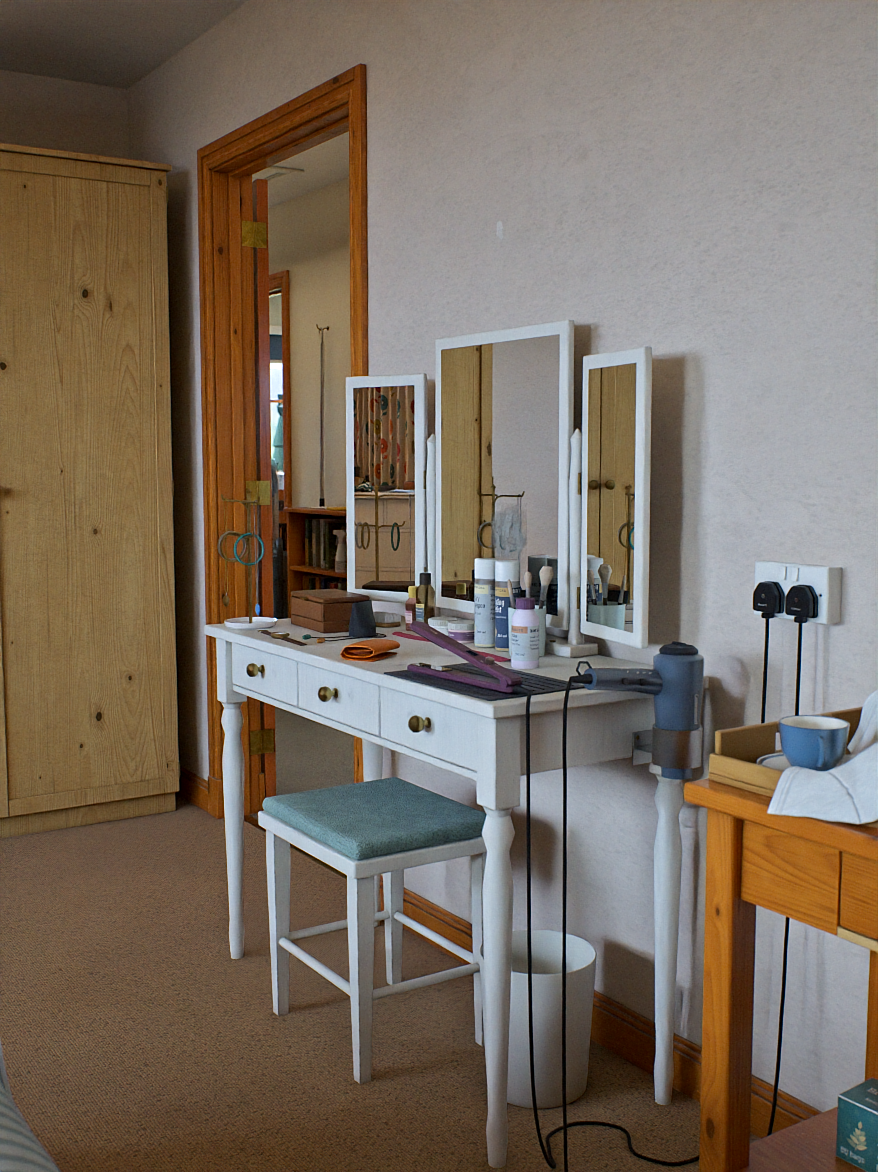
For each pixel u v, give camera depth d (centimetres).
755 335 202.0
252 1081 228.3
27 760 375.2
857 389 186.0
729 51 203.1
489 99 258.4
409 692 207.4
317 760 472.3
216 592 389.1
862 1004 191.3
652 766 214.9
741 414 205.5
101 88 428.7
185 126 392.4
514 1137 209.2
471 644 249.3
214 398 383.5
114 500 383.3
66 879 338.5
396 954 269.7
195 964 281.4
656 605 225.0
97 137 429.4
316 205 599.1
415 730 207.2
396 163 289.9
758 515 203.6
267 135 341.8
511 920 196.2
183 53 390.7
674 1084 225.1
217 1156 203.5
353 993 226.6
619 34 224.7
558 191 241.5
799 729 152.5
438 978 235.2
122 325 380.2
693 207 211.9
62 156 364.6
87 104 426.6
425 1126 212.7
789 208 194.7
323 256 596.0
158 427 388.2
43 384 368.8
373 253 300.7
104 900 322.4
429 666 212.5
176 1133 210.5
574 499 231.3
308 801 249.6
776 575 196.7
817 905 146.1
